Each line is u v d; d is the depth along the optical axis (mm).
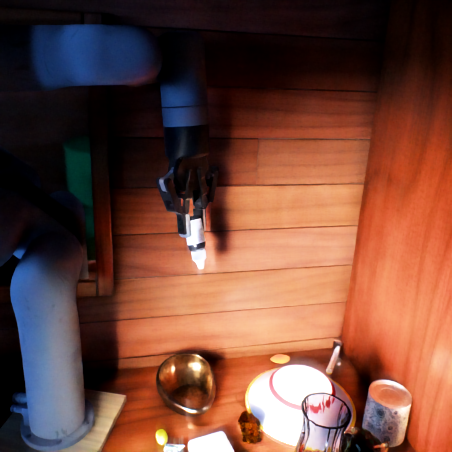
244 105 887
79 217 874
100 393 920
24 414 815
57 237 788
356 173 989
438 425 788
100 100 805
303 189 973
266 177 946
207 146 762
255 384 969
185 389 954
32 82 667
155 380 984
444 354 768
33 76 659
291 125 921
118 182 880
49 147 821
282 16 849
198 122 739
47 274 699
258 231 981
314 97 913
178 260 961
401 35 853
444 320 765
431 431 807
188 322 1015
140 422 876
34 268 698
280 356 1066
